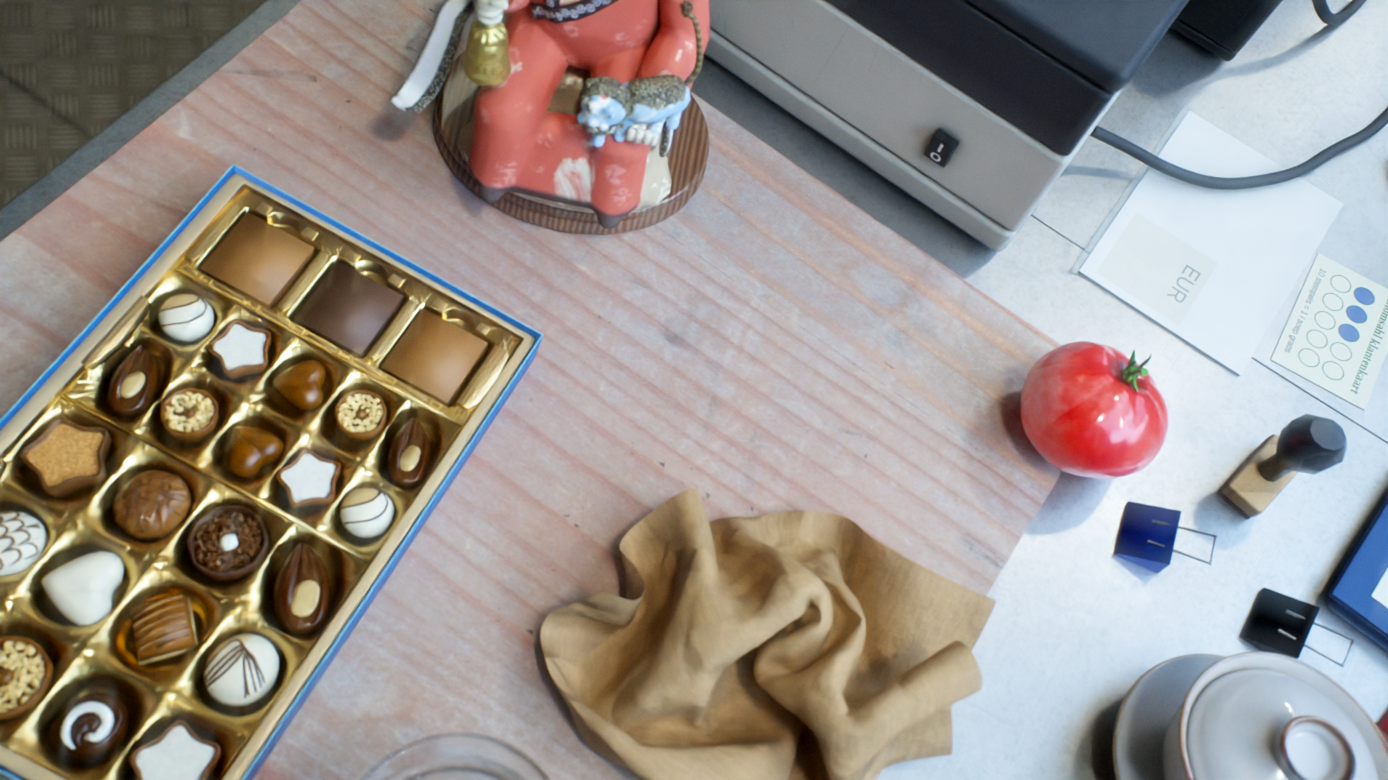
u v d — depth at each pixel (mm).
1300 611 711
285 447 649
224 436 646
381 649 633
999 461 730
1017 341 764
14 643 591
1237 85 876
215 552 619
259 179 696
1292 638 703
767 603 602
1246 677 627
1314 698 624
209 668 597
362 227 725
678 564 636
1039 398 697
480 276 725
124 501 620
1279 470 727
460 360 678
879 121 757
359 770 609
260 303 677
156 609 601
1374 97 888
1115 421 680
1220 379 779
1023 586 704
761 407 719
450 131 737
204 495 629
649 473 692
